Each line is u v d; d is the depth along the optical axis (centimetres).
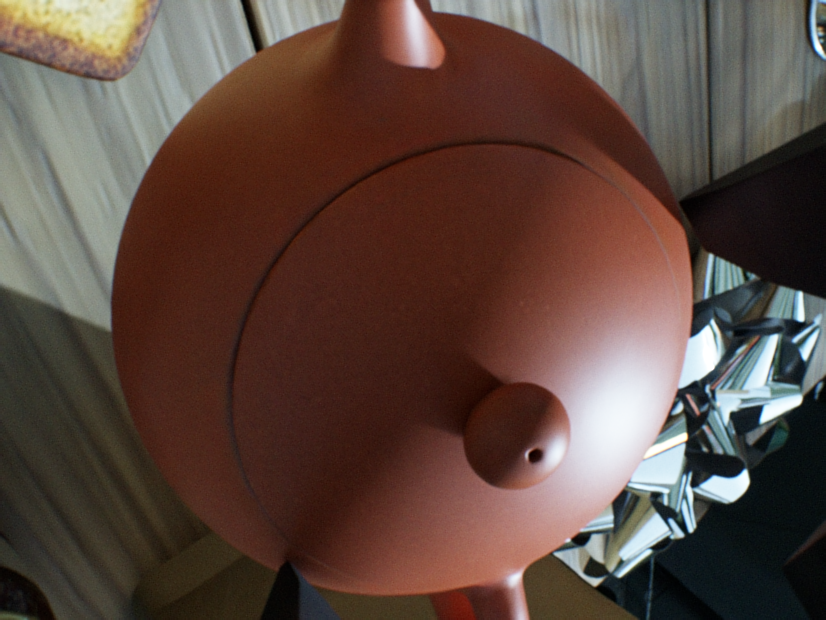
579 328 14.9
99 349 27.4
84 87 23.9
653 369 16.0
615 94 35.5
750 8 38.1
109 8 21.2
